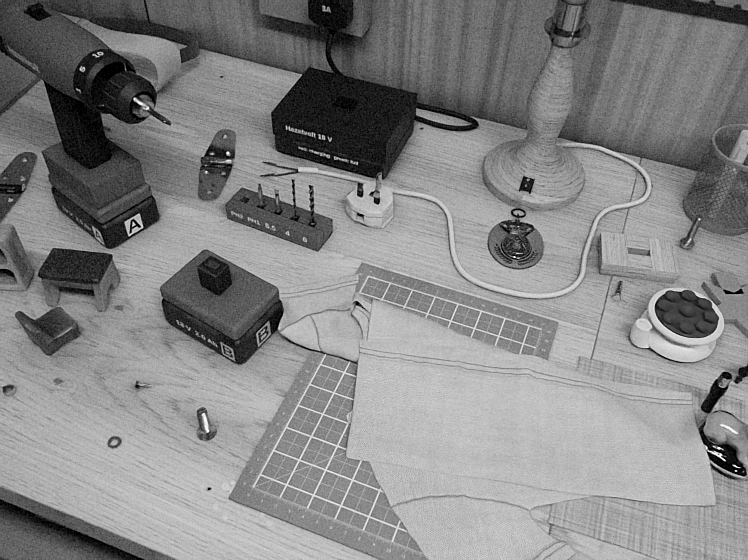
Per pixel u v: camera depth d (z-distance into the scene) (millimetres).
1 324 770
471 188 931
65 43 683
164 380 729
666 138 955
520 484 658
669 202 923
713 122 919
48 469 664
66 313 756
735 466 660
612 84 932
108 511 639
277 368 741
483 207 908
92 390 719
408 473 663
